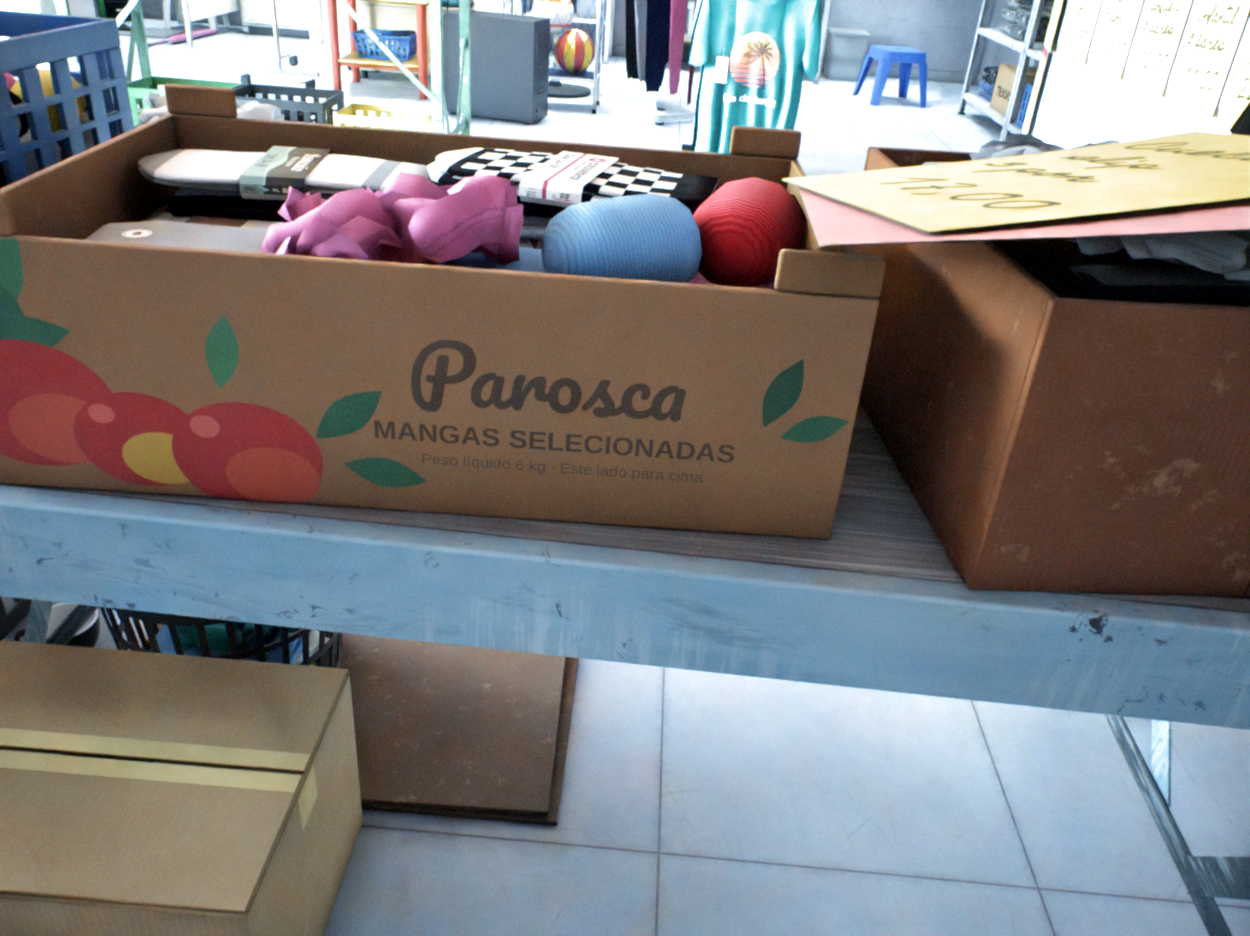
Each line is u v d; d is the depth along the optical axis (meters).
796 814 1.250
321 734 0.998
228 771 0.942
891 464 0.677
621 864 1.168
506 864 1.157
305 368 0.541
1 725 0.973
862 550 0.583
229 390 0.549
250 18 6.679
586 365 0.536
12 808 0.890
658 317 0.522
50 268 0.516
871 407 0.730
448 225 0.532
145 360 0.541
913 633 0.558
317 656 1.274
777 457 0.562
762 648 0.572
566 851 1.178
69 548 0.578
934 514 0.605
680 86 6.088
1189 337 0.482
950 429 0.585
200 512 0.571
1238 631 0.540
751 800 1.264
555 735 1.318
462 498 0.580
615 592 0.561
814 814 1.252
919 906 1.145
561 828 1.207
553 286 0.515
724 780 1.290
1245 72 1.637
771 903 1.136
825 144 4.861
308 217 0.548
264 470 0.574
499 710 1.351
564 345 0.531
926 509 0.618
